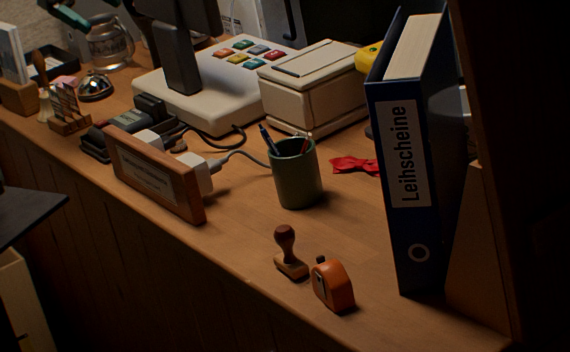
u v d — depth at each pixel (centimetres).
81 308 263.4
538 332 132.7
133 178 191.9
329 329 144.4
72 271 255.5
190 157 181.5
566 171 130.0
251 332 176.1
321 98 193.6
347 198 175.8
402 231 143.2
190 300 194.4
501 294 132.4
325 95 194.0
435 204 140.0
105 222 216.7
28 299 254.3
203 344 198.8
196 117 207.6
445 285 142.3
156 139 192.0
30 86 234.8
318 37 318.5
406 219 142.2
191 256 173.8
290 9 248.9
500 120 122.2
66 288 267.3
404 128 135.8
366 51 187.3
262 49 227.4
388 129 136.4
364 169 183.7
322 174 185.0
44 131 227.0
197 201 175.5
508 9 119.9
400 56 143.6
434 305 144.6
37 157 240.1
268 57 223.2
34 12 267.8
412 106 134.0
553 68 125.6
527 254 128.8
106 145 206.5
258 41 234.6
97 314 252.9
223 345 189.5
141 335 229.1
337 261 147.9
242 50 231.4
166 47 212.1
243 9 256.0
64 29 262.5
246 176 189.8
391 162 138.6
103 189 197.4
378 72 141.2
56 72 253.1
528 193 126.9
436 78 143.0
